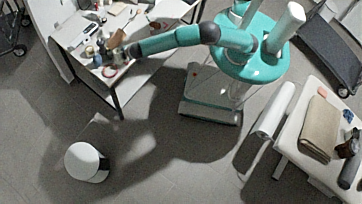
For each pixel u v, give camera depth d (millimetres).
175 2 1583
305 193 1985
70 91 2007
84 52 1335
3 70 1941
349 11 2587
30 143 1760
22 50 1978
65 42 1341
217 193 1887
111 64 1317
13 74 1953
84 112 1960
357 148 1259
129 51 897
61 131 1862
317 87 1587
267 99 2289
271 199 1925
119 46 1385
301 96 1543
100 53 1322
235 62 1221
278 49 1262
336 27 2982
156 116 2052
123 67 1337
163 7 1549
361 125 1547
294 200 1946
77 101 1985
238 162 2011
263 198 1920
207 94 1957
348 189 1296
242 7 1252
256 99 2267
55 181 1693
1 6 1461
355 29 2700
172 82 2194
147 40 855
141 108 2058
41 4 1089
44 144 1789
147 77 1967
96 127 1932
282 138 1400
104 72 1293
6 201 1479
